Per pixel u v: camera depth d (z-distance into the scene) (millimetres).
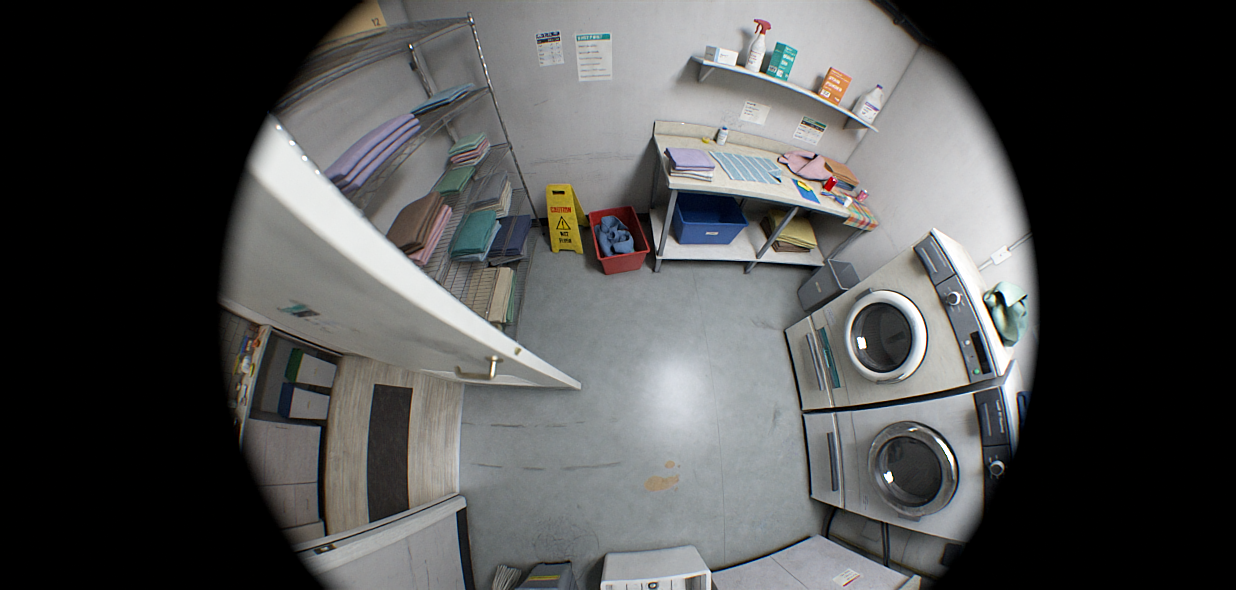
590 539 1012
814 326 1286
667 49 778
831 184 1091
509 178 1537
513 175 1519
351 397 1220
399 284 197
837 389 1043
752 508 1085
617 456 1265
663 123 1220
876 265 1186
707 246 1718
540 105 1051
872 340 846
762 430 1324
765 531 997
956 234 508
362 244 139
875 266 1196
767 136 1236
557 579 713
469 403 1351
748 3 462
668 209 1235
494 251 1545
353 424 1118
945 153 422
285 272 106
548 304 1708
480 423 1299
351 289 175
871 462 663
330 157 334
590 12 575
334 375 1275
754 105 1038
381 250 166
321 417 1004
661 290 1783
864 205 1174
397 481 999
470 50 621
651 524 1069
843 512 873
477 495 1075
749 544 964
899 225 921
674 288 1795
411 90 588
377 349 475
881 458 627
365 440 1084
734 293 1793
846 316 1004
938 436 365
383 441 1116
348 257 127
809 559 669
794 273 1924
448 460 1154
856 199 1193
